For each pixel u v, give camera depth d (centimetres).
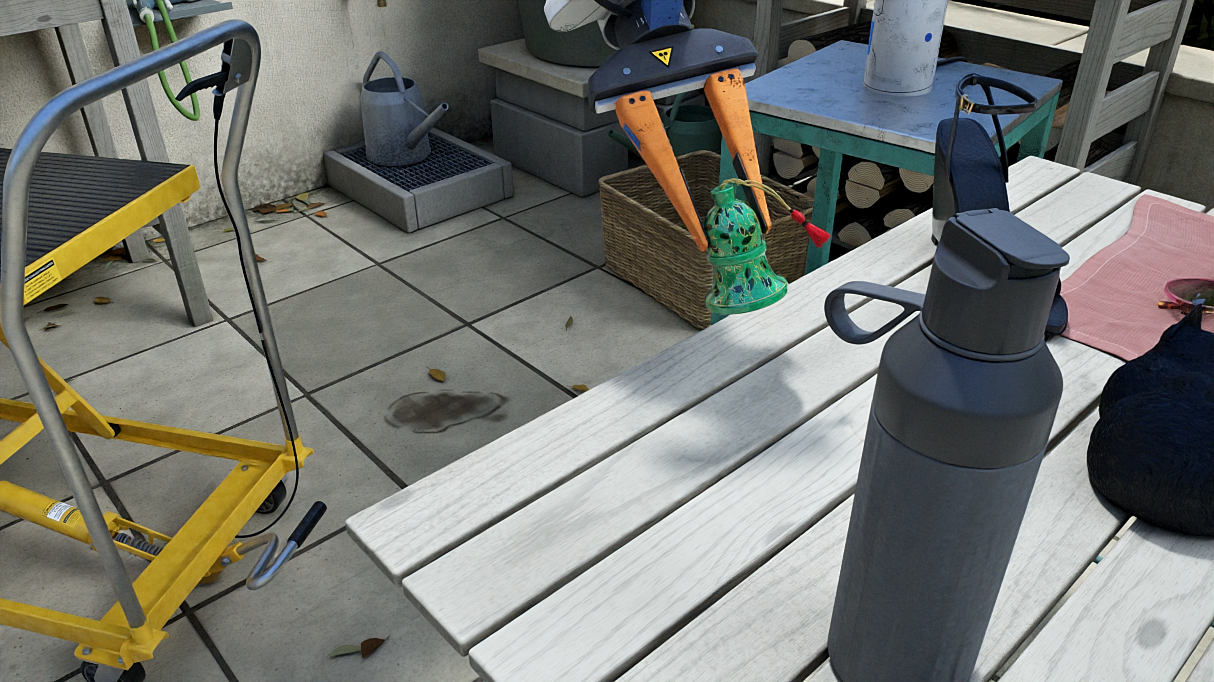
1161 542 54.7
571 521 56.9
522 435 64.1
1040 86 125.4
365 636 138.2
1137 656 47.8
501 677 47.3
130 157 240.8
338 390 192.0
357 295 225.6
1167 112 198.2
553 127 270.8
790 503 58.1
